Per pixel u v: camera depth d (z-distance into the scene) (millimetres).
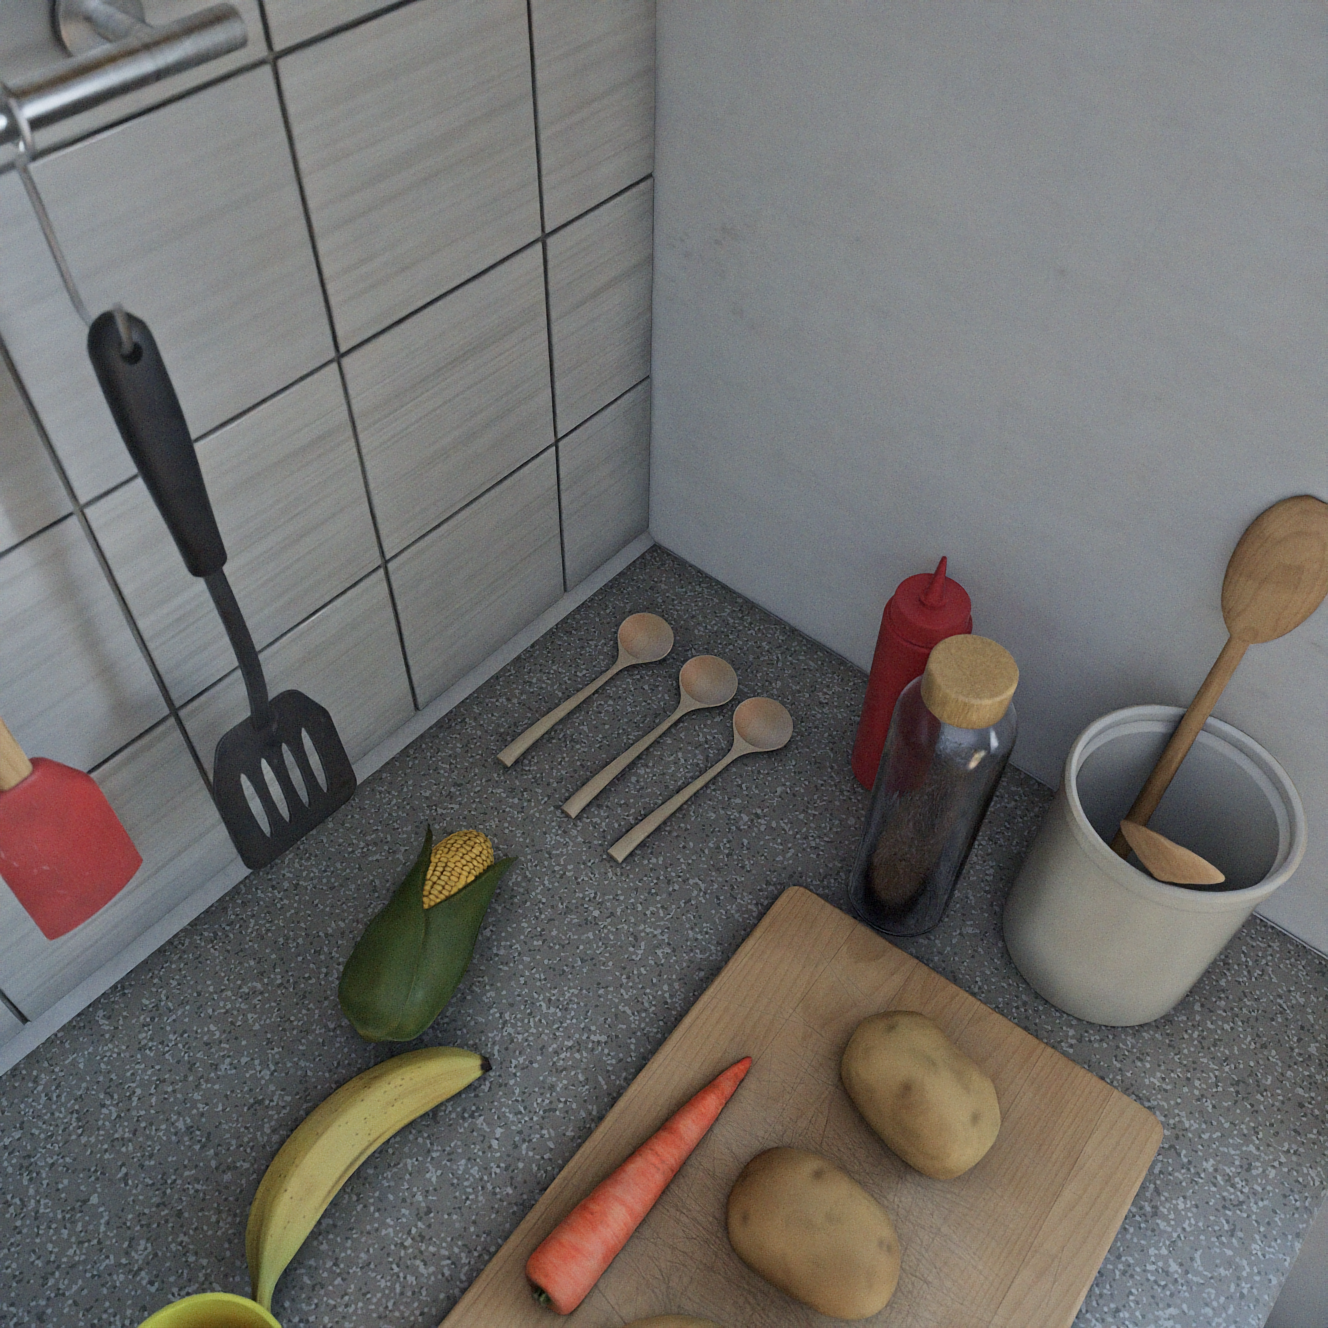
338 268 594
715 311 789
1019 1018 737
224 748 611
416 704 851
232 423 594
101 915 706
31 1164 671
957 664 611
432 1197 665
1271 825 664
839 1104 680
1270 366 569
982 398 689
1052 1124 675
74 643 588
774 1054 697
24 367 495
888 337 708
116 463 553
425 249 633
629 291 790
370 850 801
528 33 611
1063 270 610
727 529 917
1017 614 771
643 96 703
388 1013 679
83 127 463
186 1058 710
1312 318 544
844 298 712
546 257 712
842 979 727
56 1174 668
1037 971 734
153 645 628
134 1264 640
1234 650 639
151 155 490
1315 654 645
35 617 563
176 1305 515
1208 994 750
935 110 604
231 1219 655
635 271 784
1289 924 775
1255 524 612
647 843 809
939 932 772
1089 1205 648
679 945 763
